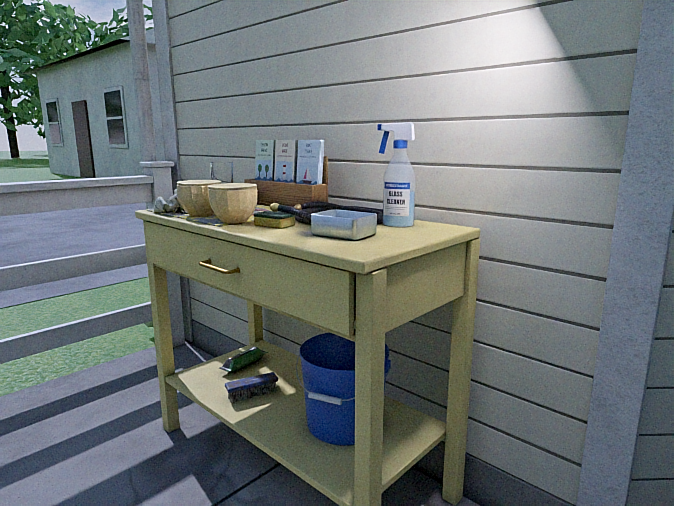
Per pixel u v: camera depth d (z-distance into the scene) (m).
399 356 1.478
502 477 1.289
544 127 1.066
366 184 1.453
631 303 0.990
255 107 1.761
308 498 1.353
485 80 1.141
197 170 2.118
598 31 0.962
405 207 1.176
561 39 1.011
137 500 1.347
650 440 1.067
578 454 1.138
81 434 1.650
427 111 1.265
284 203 1.522
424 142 1.287
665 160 0.908
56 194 1.883
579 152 1.025
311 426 1.285
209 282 1.261
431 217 1.312
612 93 0.964
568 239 1.071
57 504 1.333
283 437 1.280
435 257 1.058
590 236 1.038
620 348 1.019
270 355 1.770
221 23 1.818
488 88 1.140
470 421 1.337
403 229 1.165
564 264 1.086
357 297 0.909
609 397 1.052
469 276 1.172
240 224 1.238
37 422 1.721
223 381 1.579
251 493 1.373
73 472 1.461
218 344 2.242
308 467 1.162
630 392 1.020
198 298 2.310
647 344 0.982
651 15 0.885
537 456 1.213
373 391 0.933
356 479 1.002
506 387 1.240
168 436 1.639
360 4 1.356
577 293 1.077
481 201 1.201
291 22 1.559
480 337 1.268
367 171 1.442
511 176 1.137
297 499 1.350
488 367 1.267
